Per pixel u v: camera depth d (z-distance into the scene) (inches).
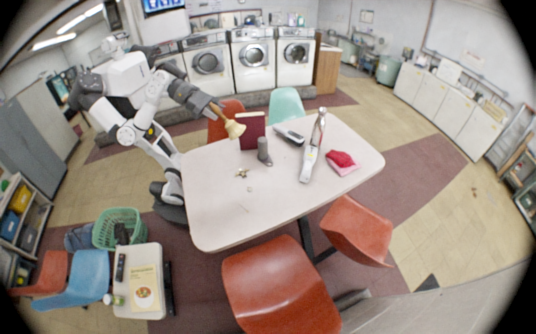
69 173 73.26
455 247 36.05
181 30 77.44
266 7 213.80
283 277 28.90
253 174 32.47
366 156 34.65
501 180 49.65
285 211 26.82
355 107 108.80
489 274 5.06
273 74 100.17
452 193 53.34
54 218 48.82
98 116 17.30
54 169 60.10
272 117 56.60
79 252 27.04
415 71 99.27
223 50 81.66
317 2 215.59
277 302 25.34
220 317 33.99
